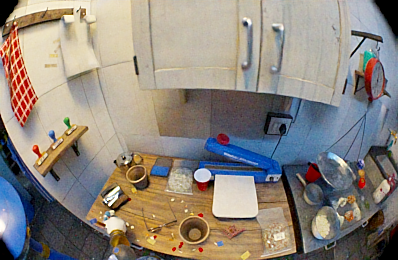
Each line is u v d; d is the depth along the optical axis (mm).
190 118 698
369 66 137
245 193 557
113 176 728
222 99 614
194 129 734
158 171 758
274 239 389
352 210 350
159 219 531
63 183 404
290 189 635
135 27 235
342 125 537
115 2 363
